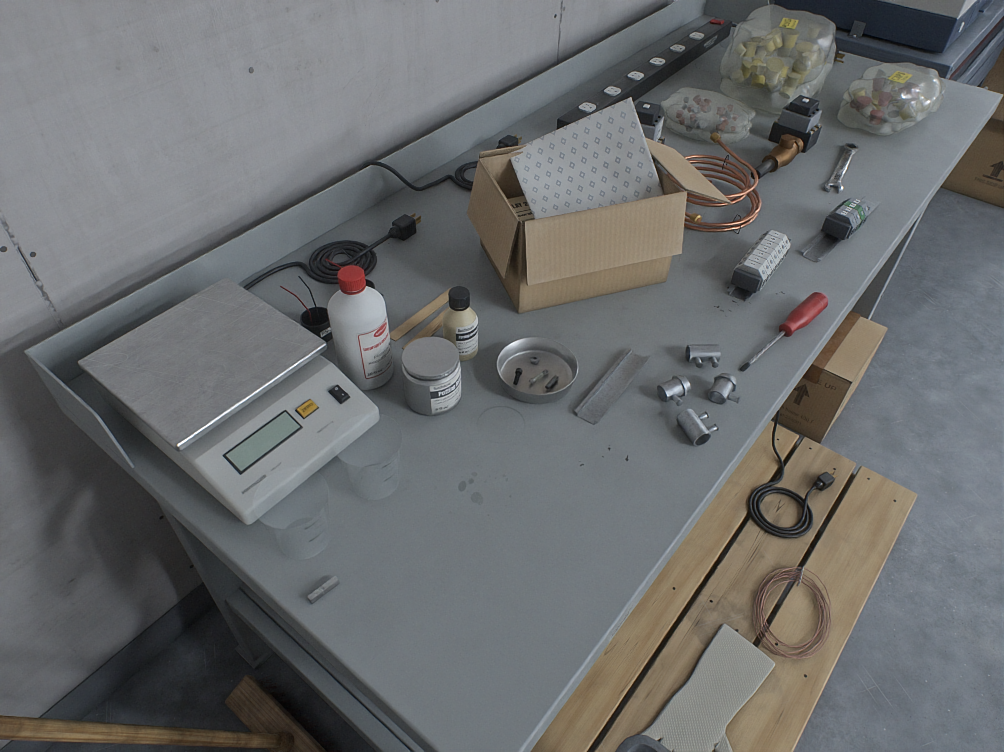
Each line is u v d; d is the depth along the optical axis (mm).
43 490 1140
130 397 838
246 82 1088
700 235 1227
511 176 1128
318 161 1270
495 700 686
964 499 1854
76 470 1172
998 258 2587
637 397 962
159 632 1519
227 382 856
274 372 869
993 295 2439
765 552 1581
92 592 1323
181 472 868
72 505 1197
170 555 1442
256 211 1215
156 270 1117
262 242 1121
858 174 1374
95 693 1450
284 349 897
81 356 967
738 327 1063
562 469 877
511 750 655
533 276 1006
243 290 977
